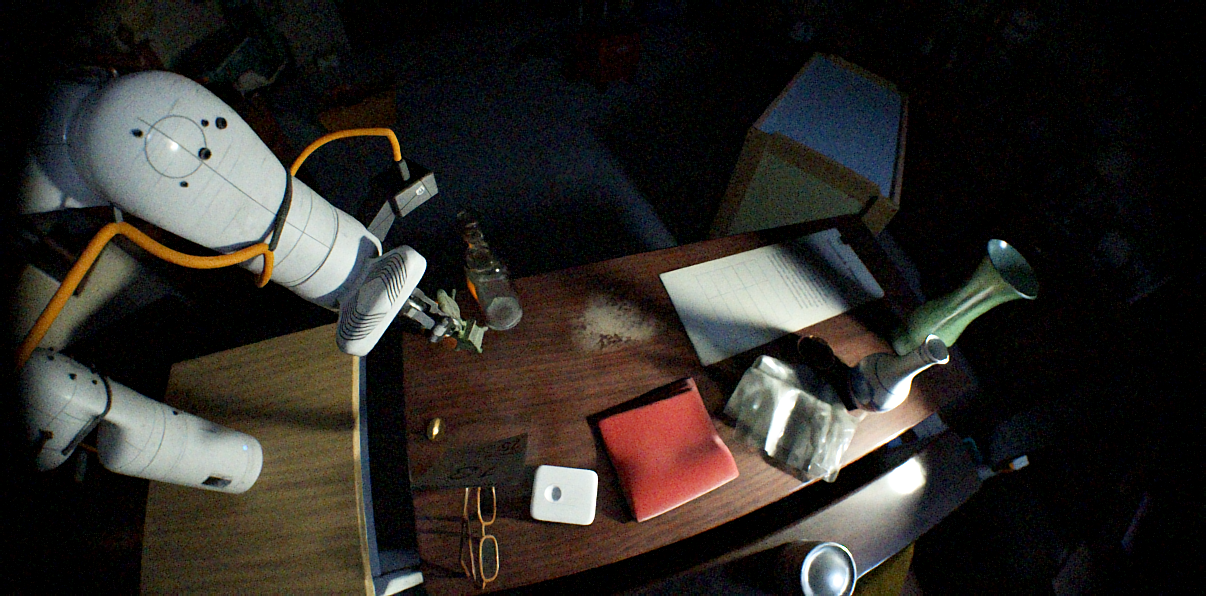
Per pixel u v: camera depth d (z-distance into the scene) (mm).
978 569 498
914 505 430
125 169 90
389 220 278
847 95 1268
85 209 649
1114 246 828
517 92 2413
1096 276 808
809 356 544
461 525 402
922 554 692
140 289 867
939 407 495
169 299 999
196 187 121
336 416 464
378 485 874
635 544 401
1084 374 876
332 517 390
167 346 955
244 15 1962
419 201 287
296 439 439
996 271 351
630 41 2233
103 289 720
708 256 644
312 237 204
